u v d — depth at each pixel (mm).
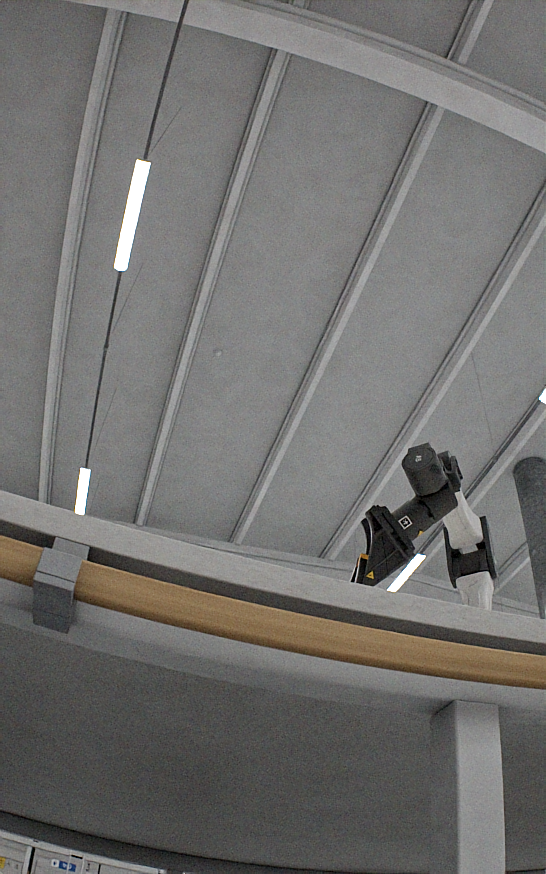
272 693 706
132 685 731
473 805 480
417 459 1015
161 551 552
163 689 728
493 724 543
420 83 5369
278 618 509
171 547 557
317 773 923
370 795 1009
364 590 583
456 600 12889
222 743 849
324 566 12575
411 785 956
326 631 513
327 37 5166
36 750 1013
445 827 481
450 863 449
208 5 5032
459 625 583
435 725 569
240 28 5172
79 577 483
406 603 585
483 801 485
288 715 751
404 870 1722
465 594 1162
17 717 891
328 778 940
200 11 5076
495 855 448
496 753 522
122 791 1143
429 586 12958
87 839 1643
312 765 893
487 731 537
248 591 557
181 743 868
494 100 5372
